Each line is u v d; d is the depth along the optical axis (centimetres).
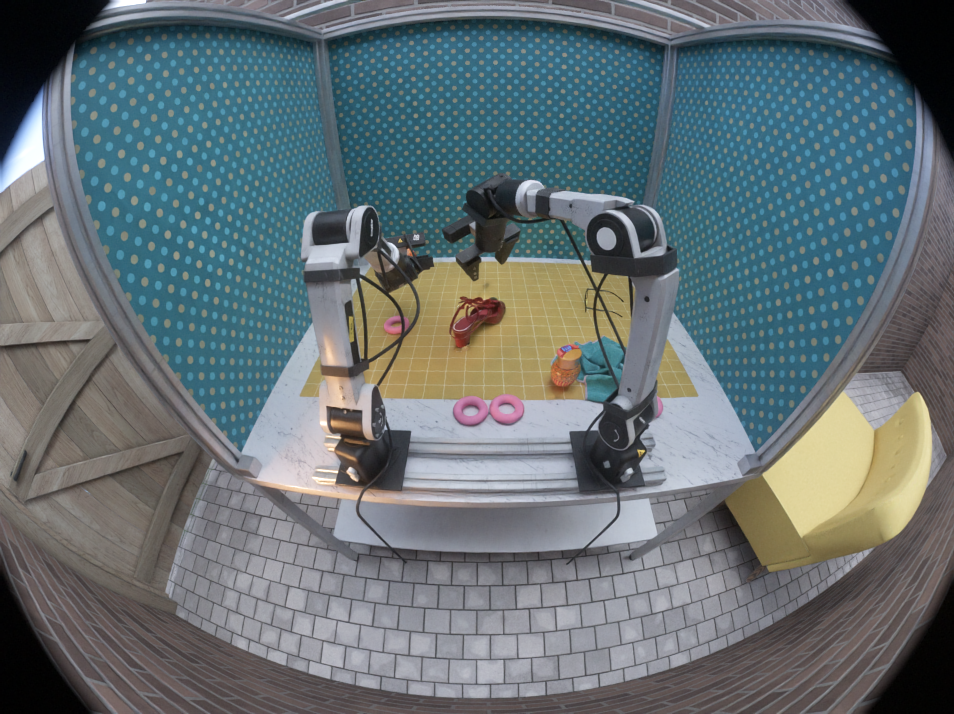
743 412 62.7
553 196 37.7
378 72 73.5
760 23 21.6
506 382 75.2
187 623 73.1
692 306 85.6
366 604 99.5
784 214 43.5
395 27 62.2
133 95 16.9
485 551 97.6
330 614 94.7
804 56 18.3
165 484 100.2
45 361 39.8
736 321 65.4
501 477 54.7
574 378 69.4
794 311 45.4
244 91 43.4
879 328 23.2
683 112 69.3
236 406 59.4
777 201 44.6
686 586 97.4
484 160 97.3
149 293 34.4
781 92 30.6
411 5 59.2
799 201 38.2
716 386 72.5
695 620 85.8
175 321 41.2
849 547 42.9
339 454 48.3
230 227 53.1
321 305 37.6
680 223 86.7
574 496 54.4
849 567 73.1
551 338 86.7
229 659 55.4
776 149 39.7
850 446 85.3
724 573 97.5
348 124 85.9
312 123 76.2
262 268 67.1
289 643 82.6
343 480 53.1
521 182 41.7
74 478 48.1
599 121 84.4
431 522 105.3
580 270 116.6
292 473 57.2
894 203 15.1
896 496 32.0
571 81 75.5
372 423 45.5
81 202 15.2
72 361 53.8
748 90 39.9
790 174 38.4
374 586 105.2
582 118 84.4
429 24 62.3
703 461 57.2
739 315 64.1
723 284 69.5
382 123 86.8
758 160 46.5
